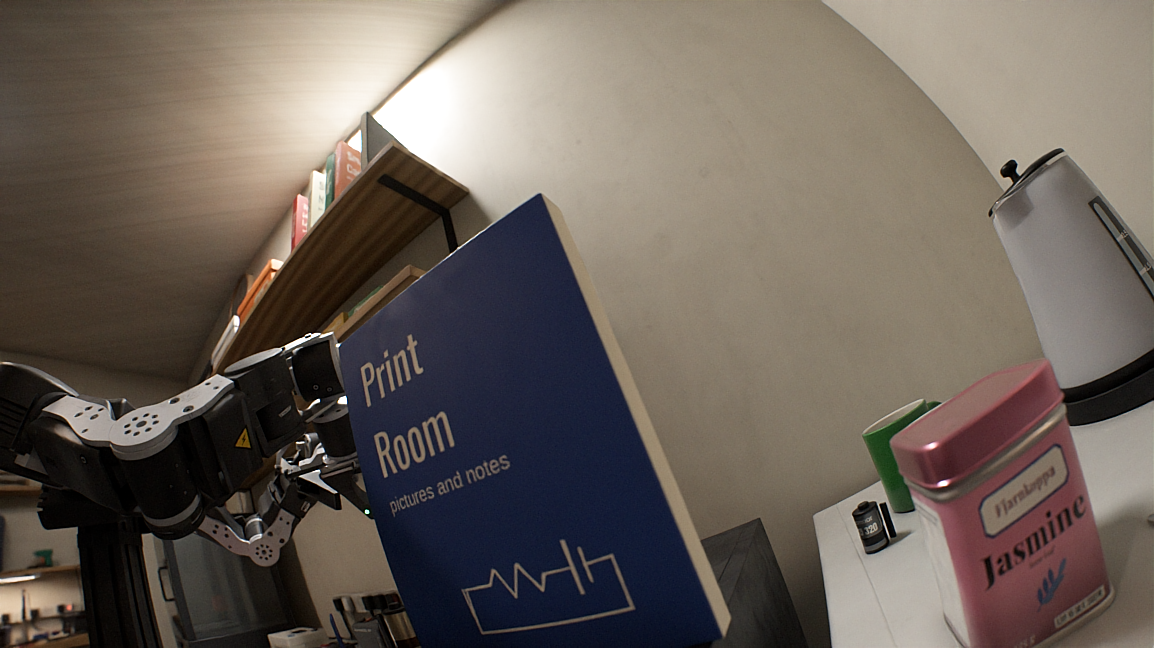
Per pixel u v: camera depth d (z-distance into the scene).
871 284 0.581
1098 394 0.176
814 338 0.609
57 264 0.817
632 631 0.166
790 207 0.655
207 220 1.263
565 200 0.843
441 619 0.208
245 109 0.990
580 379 0.200
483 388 0.221
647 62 0.827
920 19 0.431
